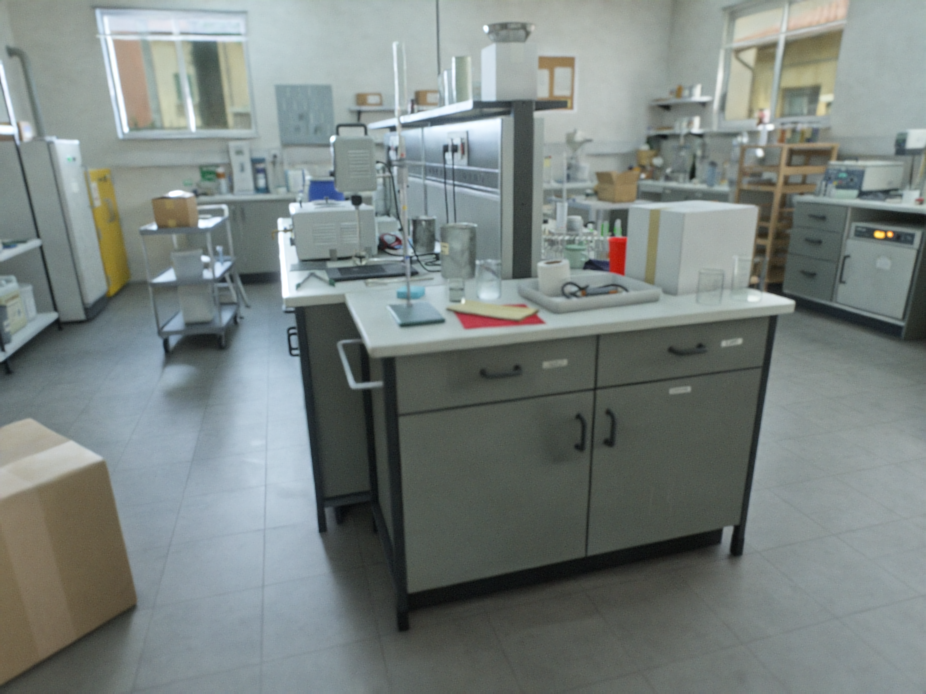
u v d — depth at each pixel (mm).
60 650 1774
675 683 1623
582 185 7001
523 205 2117
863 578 1993
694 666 1674
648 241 1986
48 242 4907
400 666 1695
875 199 4511
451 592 1910
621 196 5199
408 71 6832
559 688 1616
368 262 2571
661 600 1917
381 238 2795
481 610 1891
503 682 1637
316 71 6581
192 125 6456
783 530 2245
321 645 1772
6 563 1614
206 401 3503
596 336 1693
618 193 5183
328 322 2085
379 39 6655
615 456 1836
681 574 2029
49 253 4933
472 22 6860
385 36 6662
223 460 2836
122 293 6206
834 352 4080
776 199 5265
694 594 1939
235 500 2511
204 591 1998
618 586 1981
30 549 1656
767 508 2380
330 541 2238
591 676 1650
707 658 1699
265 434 3084
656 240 1951
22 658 1689
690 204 2045
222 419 3266
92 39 5965
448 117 2957
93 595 1822
